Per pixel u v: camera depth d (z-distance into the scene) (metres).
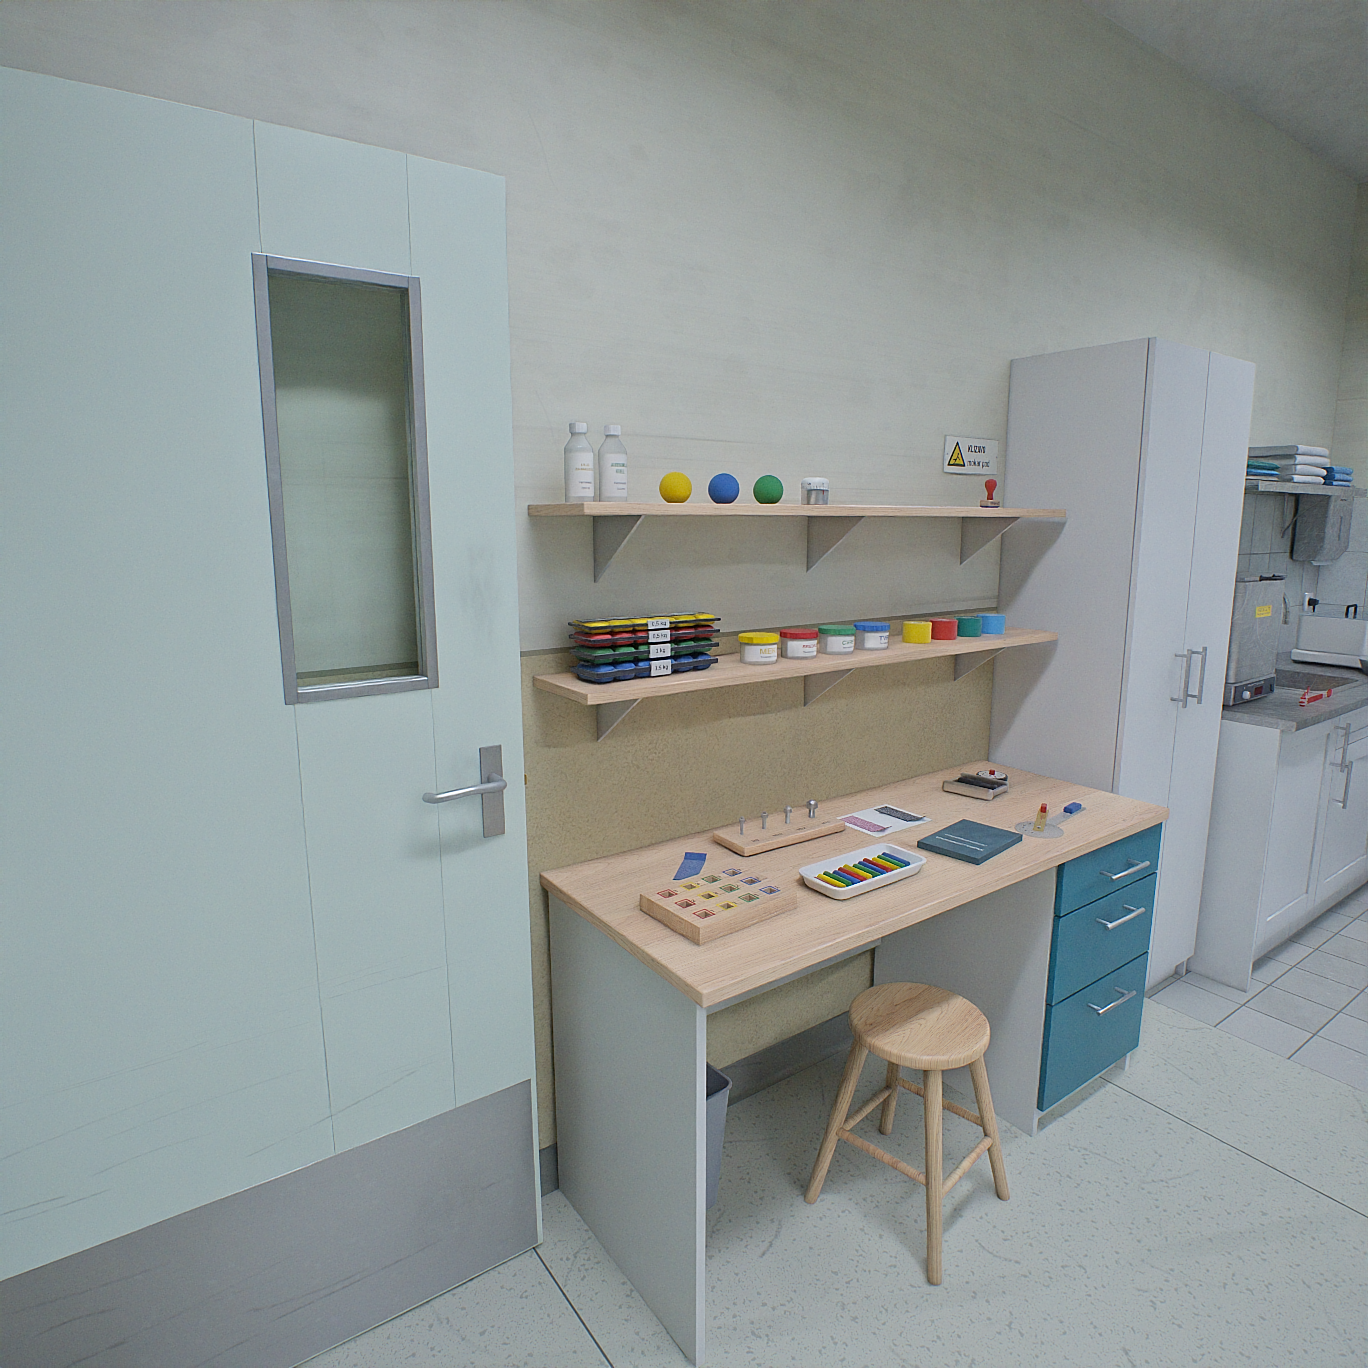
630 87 1.682
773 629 2.096
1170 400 2.222
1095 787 2.399
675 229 1.786
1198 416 2.320
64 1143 1.240
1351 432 3.880
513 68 1.545
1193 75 2.850
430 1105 1.580
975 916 2.163
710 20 1.763
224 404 1.233
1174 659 2.428
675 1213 1.508
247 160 1.204
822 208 2.003
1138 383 2.189
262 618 1.303
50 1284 1.251
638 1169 1.605
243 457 1.257
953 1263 1.725
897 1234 1.800
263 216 1.227
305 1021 1.425
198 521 1.235
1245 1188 1.906
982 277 2.362
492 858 1.584
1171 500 2.295
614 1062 1.640
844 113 2.002
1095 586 2.341
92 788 1.204
